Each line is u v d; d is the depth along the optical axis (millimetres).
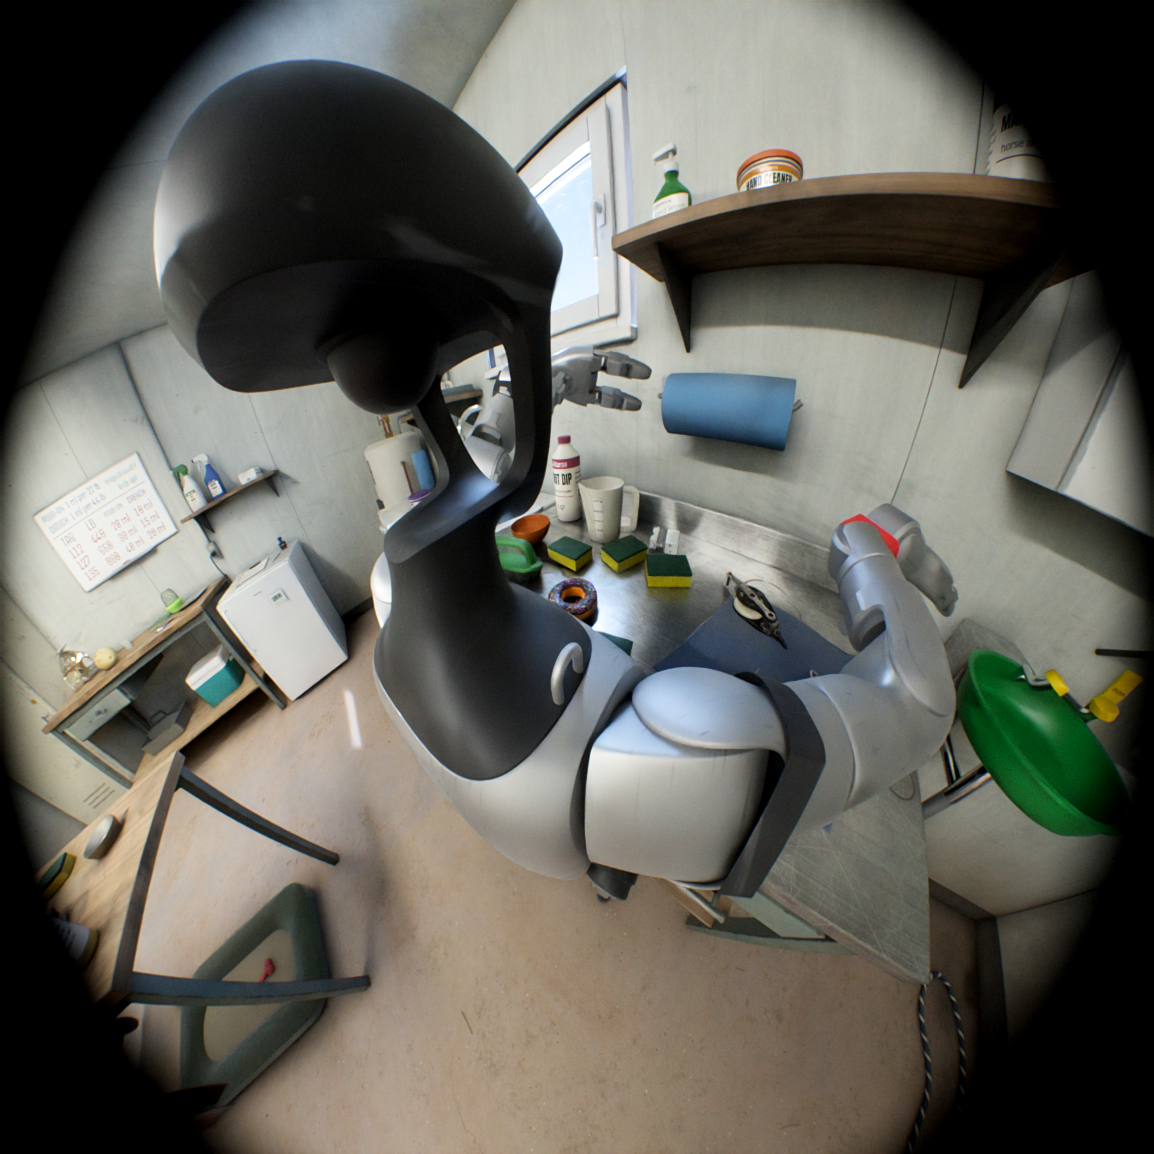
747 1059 305
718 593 501
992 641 204
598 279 537
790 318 329
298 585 1254
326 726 1251
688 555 618
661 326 505
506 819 86
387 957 537
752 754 77
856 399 310
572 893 740
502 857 837
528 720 97
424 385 78
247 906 494
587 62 225
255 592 1040
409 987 484
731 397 379
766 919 226
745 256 296
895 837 150
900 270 171
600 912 687
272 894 568
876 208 111
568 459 718
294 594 1243
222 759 962
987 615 222
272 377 53
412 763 1123
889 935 98
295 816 839
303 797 917
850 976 351
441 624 98
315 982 320
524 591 150
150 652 581
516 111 358
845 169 148
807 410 383
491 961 577
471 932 639
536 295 66
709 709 89
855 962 371
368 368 59
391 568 98
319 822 846
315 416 1379
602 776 90
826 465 397
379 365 60
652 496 722
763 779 83
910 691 90
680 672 124
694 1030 396
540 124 359
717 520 613
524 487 110
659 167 312
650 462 702
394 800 979
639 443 699
